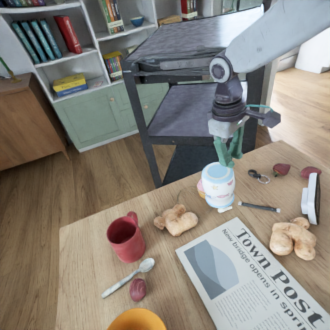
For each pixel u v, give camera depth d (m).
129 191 1.843
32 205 1.918
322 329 0.452
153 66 0.914
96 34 2.002
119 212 0.732
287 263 0.535
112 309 0.525
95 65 2.194
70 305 0.549
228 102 0.417
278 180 0.721
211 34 1.030
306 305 0.472
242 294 0.495
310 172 0.679
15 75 2.030
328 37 2.621
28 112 1.875
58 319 0.535
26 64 2.037
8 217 1.862
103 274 0.588
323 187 0.675
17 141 1.978
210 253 0.572
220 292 0.504
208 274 0.536
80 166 2.216
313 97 2.425
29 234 1.691
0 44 1.928
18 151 2.031
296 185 0.695
